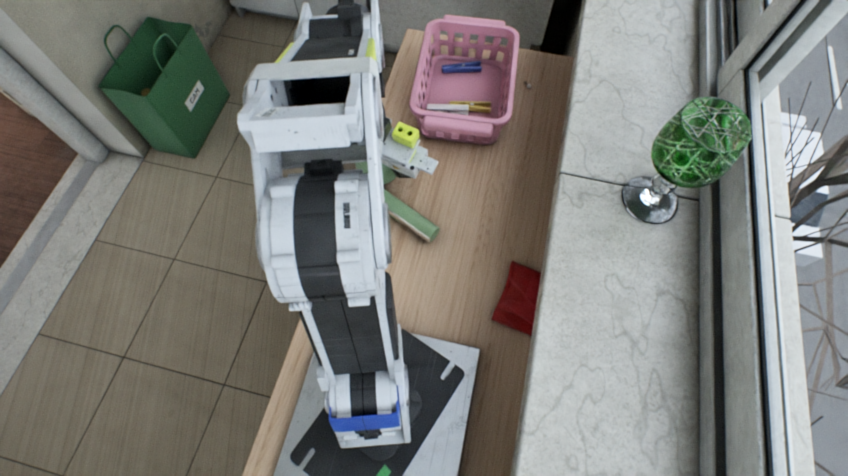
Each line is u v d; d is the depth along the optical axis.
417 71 0.765
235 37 2.019
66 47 1.355
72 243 1.601
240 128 0.251
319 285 0.284
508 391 0.626
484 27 0.810
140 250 1.593
